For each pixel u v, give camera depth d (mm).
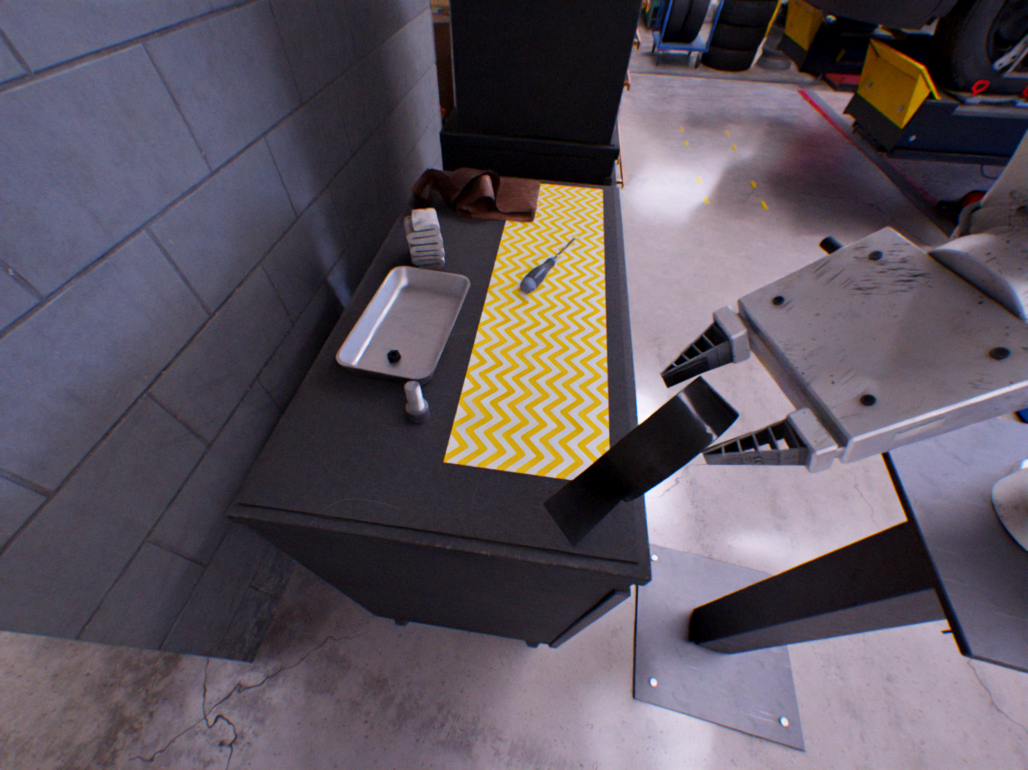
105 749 1031
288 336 1111
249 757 1027
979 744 1092
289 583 1274
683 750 1060
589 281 754
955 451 539
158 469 766
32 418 564
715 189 3025
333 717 1078
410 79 1743
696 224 2706
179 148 727
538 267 725
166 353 751
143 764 1015
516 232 850
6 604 564
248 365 970
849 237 2657
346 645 1178
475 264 777
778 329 248
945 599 428
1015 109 2066
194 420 834
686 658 1174
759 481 1545
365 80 1358
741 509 1473
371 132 1446
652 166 3239
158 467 766
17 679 1113
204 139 775
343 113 1248
